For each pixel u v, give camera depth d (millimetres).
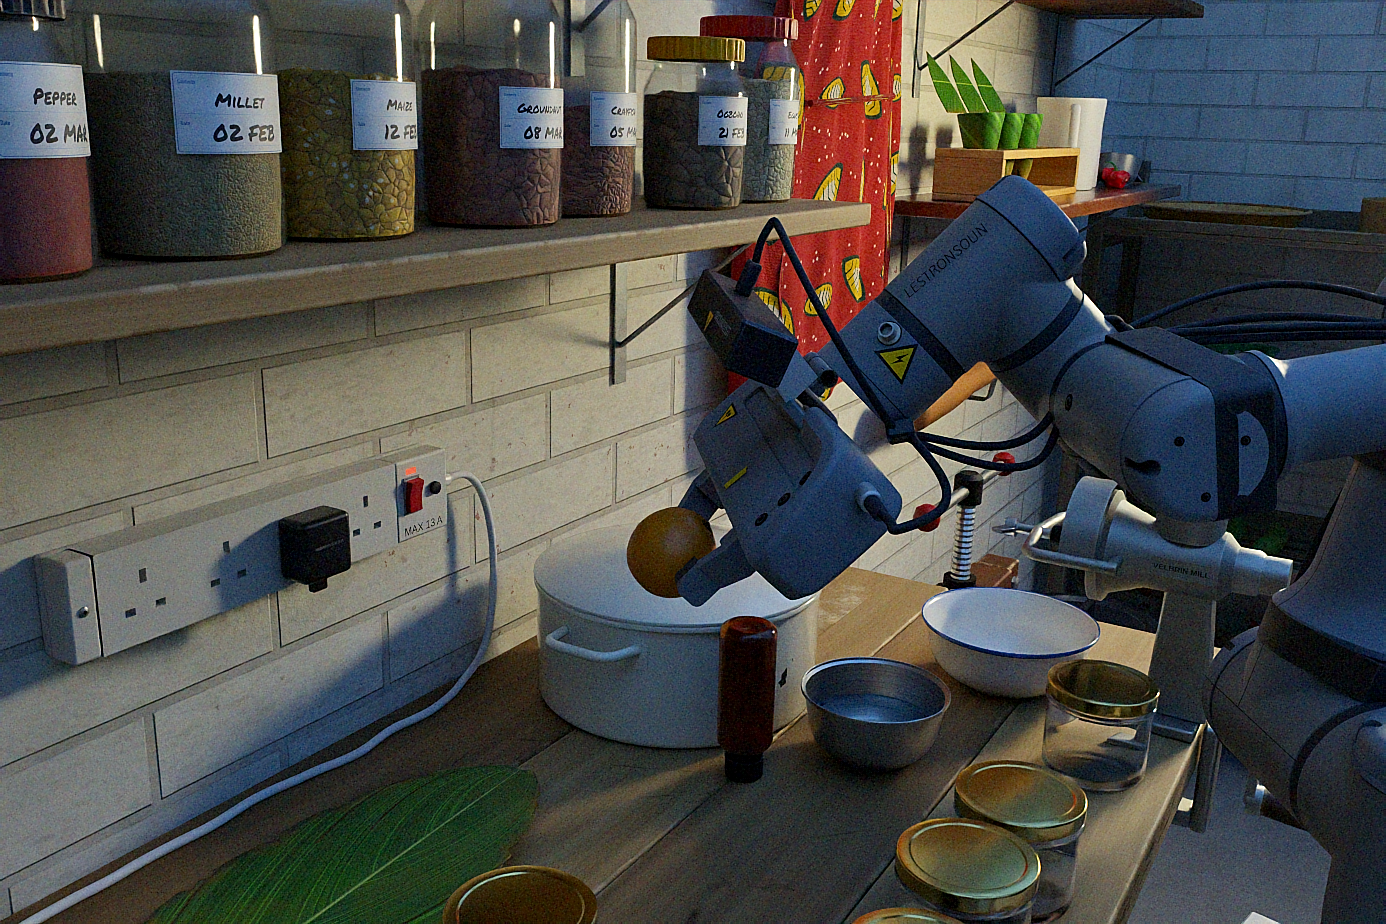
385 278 685
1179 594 1049
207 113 629
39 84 541
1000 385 2452
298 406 933
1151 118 2939
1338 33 2707
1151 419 537
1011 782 833
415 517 1016
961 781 832
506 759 999
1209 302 2962
